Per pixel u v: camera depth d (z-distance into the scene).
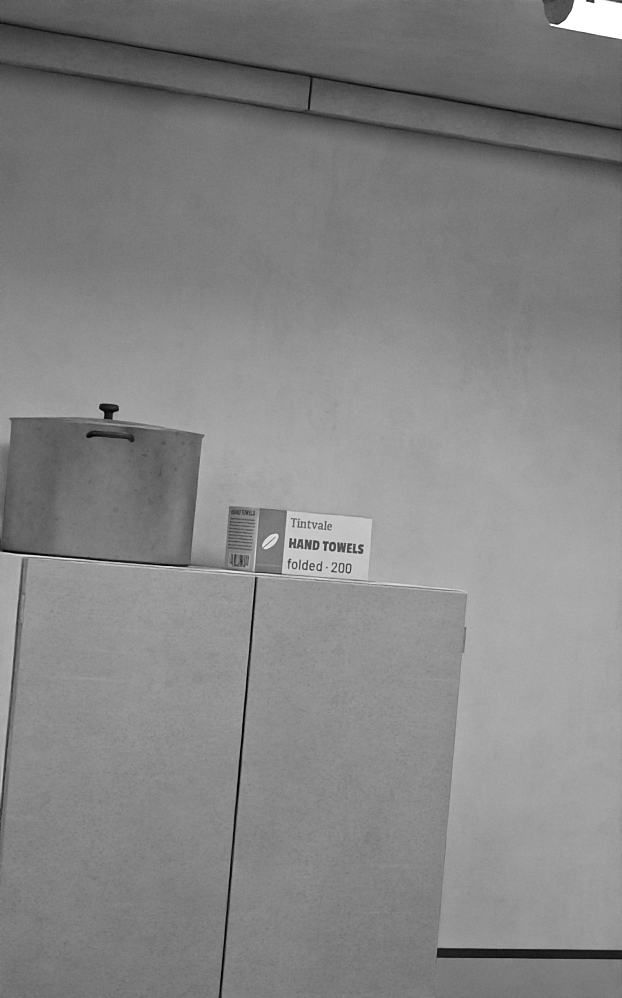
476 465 5.157
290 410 4.979
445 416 5.125
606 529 5.291
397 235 5.070
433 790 4.581
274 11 4.363
